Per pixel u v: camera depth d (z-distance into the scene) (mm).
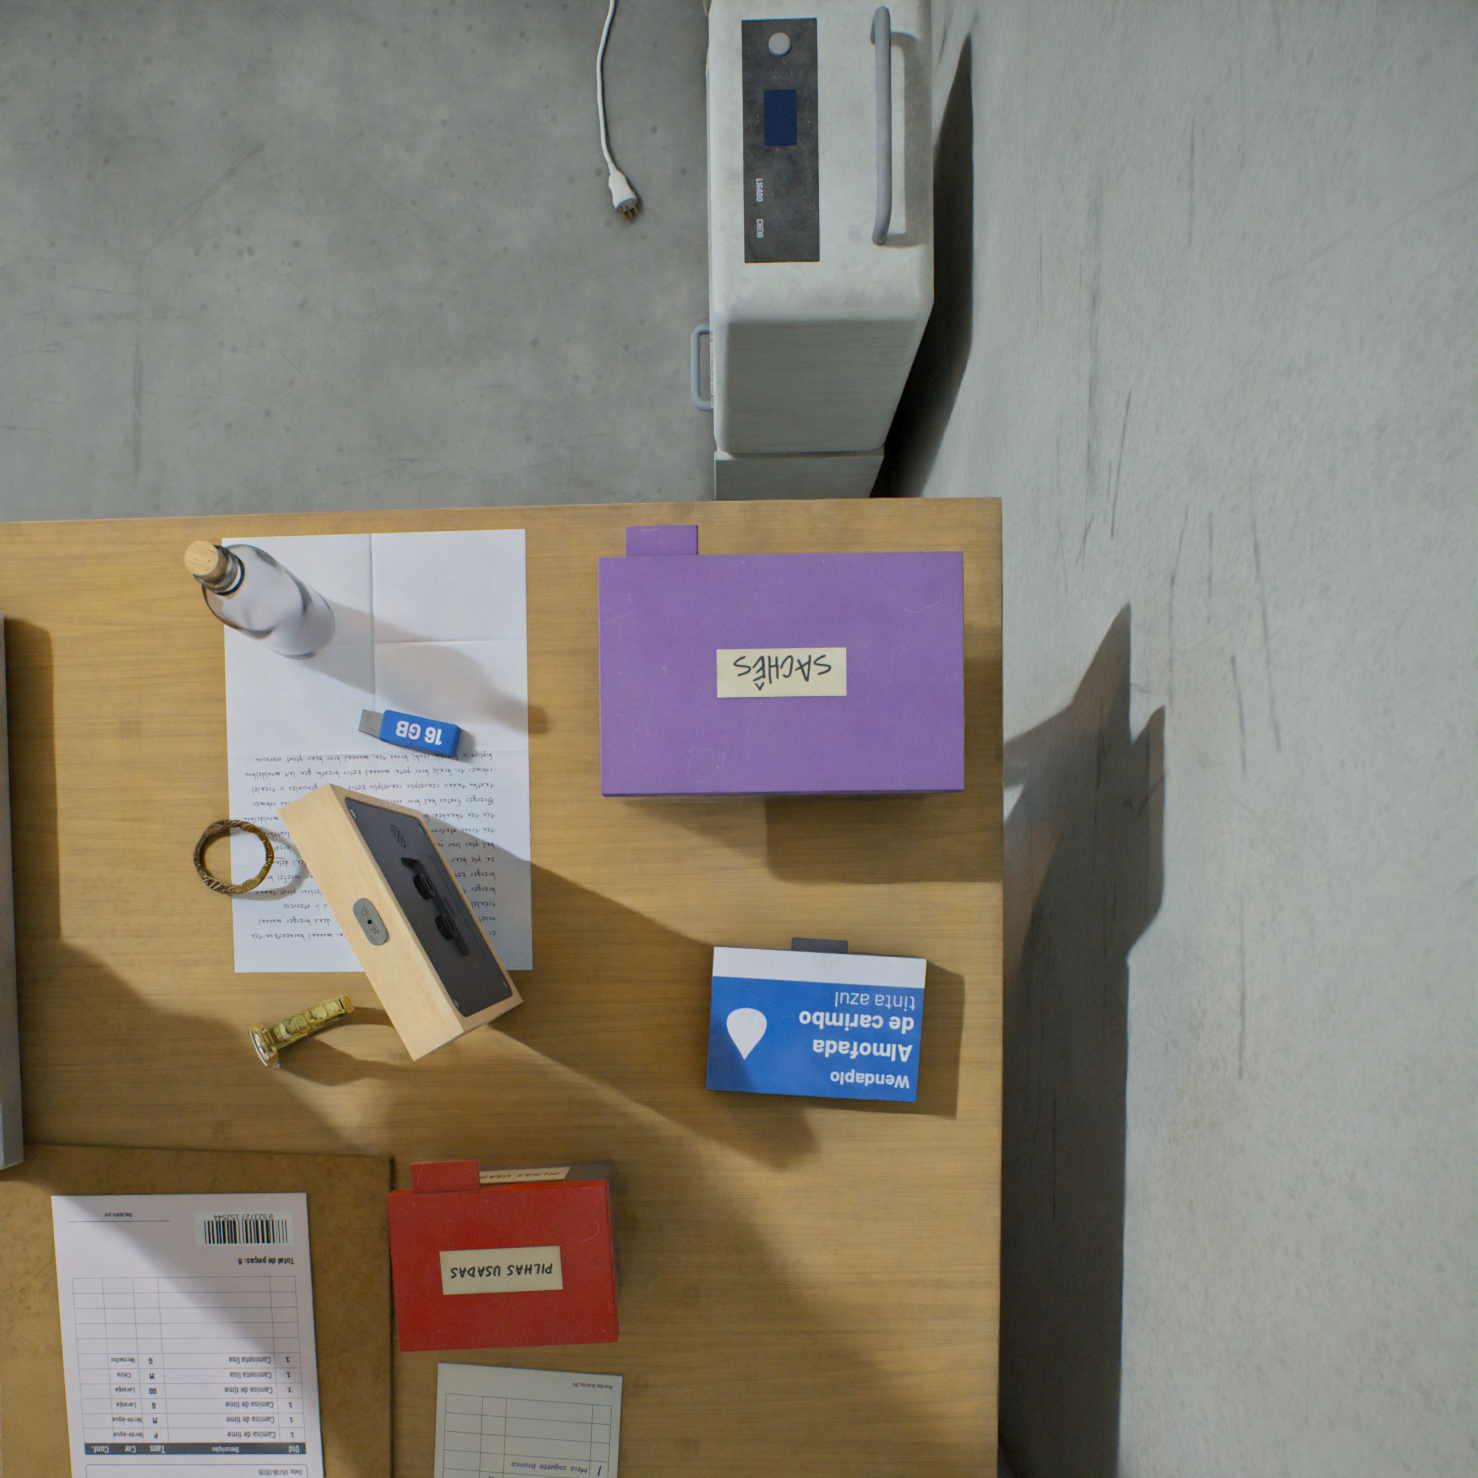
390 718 496
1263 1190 428
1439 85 309
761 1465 519
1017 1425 793
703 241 1319
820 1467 518
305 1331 516
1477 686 303
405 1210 456
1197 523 481
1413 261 327
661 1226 514
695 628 429
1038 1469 739
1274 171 407
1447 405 313
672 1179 513
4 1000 502
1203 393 472
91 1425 522
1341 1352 373
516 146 1319
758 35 835
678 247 1321
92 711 508
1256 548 428
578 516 497
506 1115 513
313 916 510
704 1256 514
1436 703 321
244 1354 518
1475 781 304
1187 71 480
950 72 957
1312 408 385
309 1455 520
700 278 1322
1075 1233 662
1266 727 423
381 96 1320
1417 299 325
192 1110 517
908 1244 511
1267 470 418
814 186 841
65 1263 518
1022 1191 780
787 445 1099
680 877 505
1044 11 684
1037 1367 742
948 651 427
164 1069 517
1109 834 599
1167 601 515
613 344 1329
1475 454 302
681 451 1334
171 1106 518
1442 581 317
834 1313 514
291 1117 516
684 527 429
